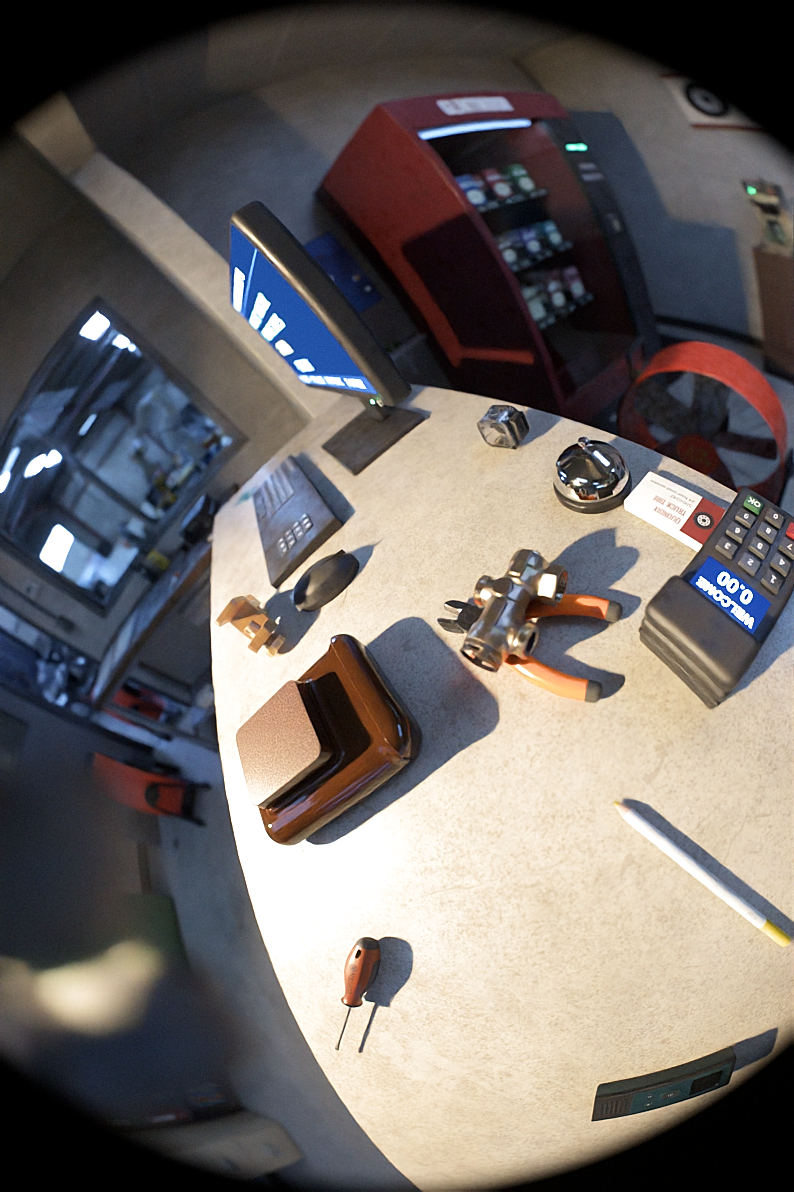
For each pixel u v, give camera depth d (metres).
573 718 0.220
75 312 0.750
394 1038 0.120
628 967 0.094
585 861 0.160
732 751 0.136
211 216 0.750
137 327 0.957
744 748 0.131
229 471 1.564
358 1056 0.112
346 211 0.847
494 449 0.423
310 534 0.529
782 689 0.126
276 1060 0.562
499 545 0.340
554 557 0.297
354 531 0.499
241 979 0.980
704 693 0.156
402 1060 0.101
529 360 1.026
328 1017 0.151
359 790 0.249
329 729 0.279
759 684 0.141
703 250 0.810
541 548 0.310
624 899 0.129
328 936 0.209
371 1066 0.101
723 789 0.128
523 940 0.146
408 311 1.339
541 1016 0.096
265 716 0.302
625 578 0.246
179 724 2.479
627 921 0.117
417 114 0.282
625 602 0.237
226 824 1.646
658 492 0.247
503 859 0.191
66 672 3.755
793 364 0.714
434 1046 0.105
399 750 0.239
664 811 0.148
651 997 0.066
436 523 0.410
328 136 0.584
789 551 0.130
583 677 0.231
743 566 0.155
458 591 0.340
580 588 0.267
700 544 0.204
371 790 0.253
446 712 0.281
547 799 0.199
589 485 0.271
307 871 0.259
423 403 0.615
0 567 1.161
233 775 0.379
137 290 0.844
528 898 0.164
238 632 0.543
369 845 0.248
